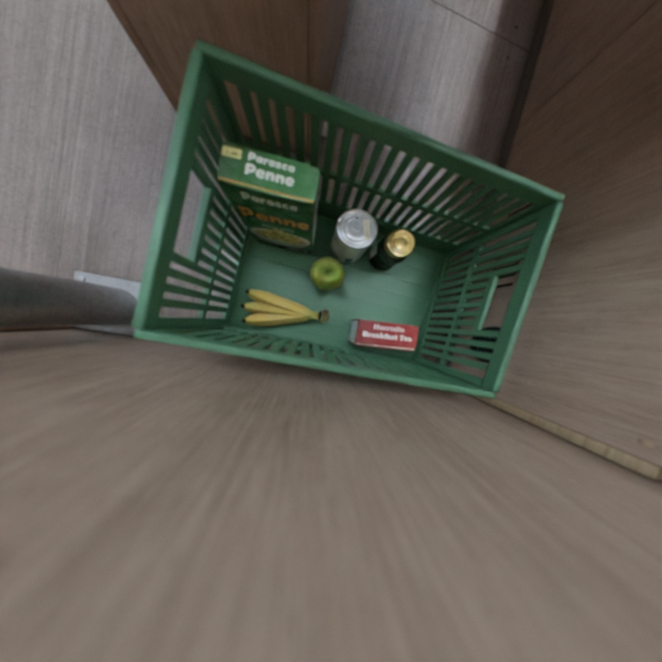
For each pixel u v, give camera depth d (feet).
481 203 0.978
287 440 0.520
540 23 1.496
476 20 1.455
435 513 0.379
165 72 1.008
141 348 1.103
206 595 0.220
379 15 1.350
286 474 0.408
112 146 1.198
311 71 0.897
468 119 1.528
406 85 1.428
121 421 0.477
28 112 1.121
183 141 0.625
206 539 0.271
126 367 0.805
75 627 0.185
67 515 0.270
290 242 1.243
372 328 1.285
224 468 0.395
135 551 0.246
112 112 1.181
